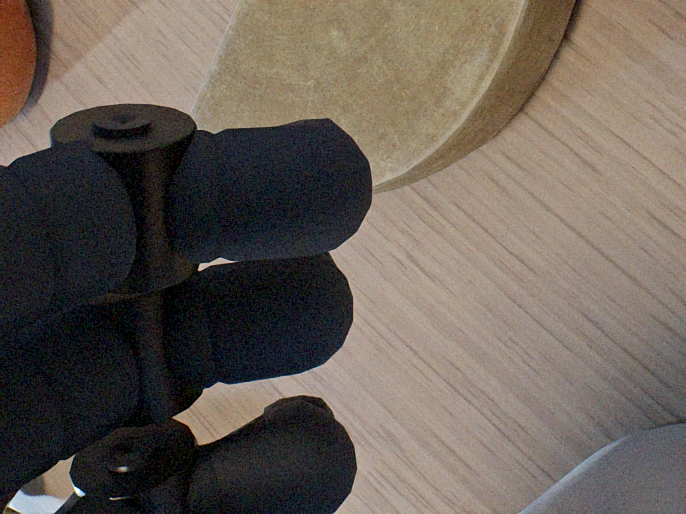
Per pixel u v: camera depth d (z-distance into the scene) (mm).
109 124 87
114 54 346
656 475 226
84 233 79
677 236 255
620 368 264
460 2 248
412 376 295
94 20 350
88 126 88
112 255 82
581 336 269
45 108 366
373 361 301
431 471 294
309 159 89
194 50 328
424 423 294
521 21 242
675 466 230
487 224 281
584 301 268
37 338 86
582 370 269
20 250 75
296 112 274
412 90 256
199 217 86
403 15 255
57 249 78
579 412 270
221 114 286
